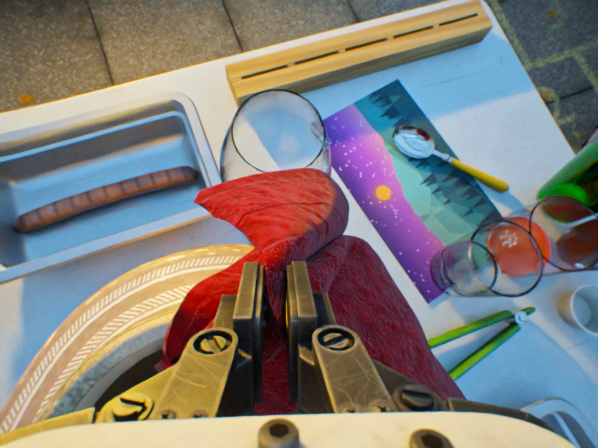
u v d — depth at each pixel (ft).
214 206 0.558
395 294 0.740
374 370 0.253
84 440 0.172
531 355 1.446
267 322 0.409
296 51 1.580
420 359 0.651
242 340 0.307
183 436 0.173
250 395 0.302
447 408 0.259
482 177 1.576
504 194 1.614
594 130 4.668
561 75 4.843
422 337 0.714
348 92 1.677
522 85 1.769
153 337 0.575
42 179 1.444
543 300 1.507
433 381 0.644
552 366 1.443
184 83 1.617
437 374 0.683
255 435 0.174
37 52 4.286
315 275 0.524
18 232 1.363
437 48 1.707
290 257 0.429
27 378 0.670
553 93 4.763
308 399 0.299
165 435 0.174
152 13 4.558
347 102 1.664
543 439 0.177
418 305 1.458
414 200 1.563
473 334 1.448
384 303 0.688
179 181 1.436
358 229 1.517
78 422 0.239
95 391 0.562
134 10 4.547
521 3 5.084
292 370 0.325
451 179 1.602
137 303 0.691
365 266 0.738
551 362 1.446
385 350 0.596
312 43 1.597
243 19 4.648
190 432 0.176
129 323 0.665
